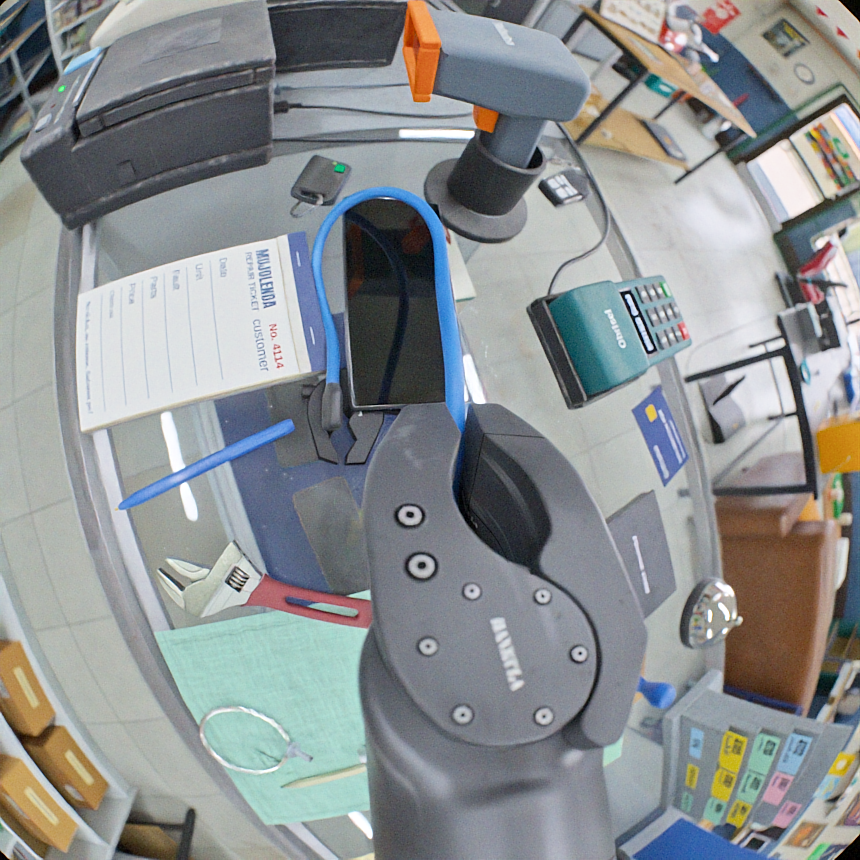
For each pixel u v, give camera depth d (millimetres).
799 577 917
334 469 713
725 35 1396
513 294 1417
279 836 197
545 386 1400
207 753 202
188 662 209
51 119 107
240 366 239
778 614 1004
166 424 1035
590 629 80
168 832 705
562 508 104
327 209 418
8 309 851
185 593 208
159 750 830
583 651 73
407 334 253
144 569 230
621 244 375
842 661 1561
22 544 803
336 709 232
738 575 1228
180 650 209
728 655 1275
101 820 435
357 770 220
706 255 1922
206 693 207
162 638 206
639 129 1684
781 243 2483
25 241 879
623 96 1093
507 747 63
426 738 68
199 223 343
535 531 111
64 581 847
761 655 1075
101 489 227
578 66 146
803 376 840
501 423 140
